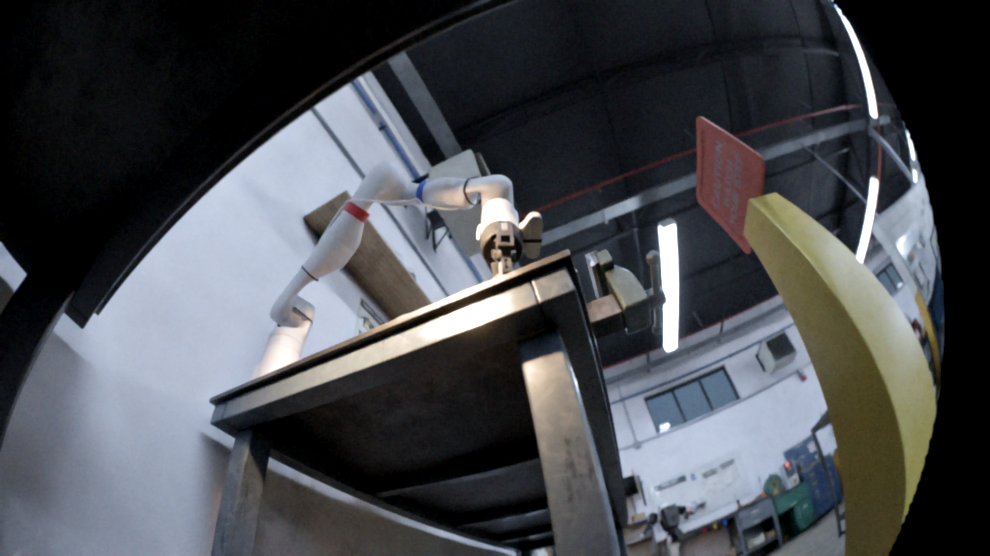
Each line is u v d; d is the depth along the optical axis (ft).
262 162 4.041
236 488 1.879
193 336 2.504
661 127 11.174
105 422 1.610
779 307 16.101
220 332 2.777
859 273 0.954
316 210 4.437
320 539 2.866
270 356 2.567
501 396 2.243
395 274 5.253
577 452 1.155
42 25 0.364
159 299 2.293
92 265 1.173
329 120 6.401
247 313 3.142
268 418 2.083
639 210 14.110
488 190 2.409
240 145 0.926
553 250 14.729
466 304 1.651
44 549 0.832
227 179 3.372
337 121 6.761
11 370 0.783
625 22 8.432
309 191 4.895
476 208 8.164
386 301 5.632
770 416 14.546
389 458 2.908
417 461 2.965
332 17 0.693
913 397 0.382
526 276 1.550
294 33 0.824
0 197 0.848
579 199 13.803
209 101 0.938
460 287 11.018
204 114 0.968
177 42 0.757
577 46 9.362
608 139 11.819
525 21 8.877
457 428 2.536
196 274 2.705
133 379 1.907
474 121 11.611
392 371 1.741
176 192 1.006
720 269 16.409
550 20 8.772
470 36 9.318
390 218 7.582
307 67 0.786
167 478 1.876
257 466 2.072
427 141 12.129
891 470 0.405
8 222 0.929
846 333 0.937
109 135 0.928
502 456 2.875
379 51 0.775
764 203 1.618
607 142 11.915
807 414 12.948
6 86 0.454
